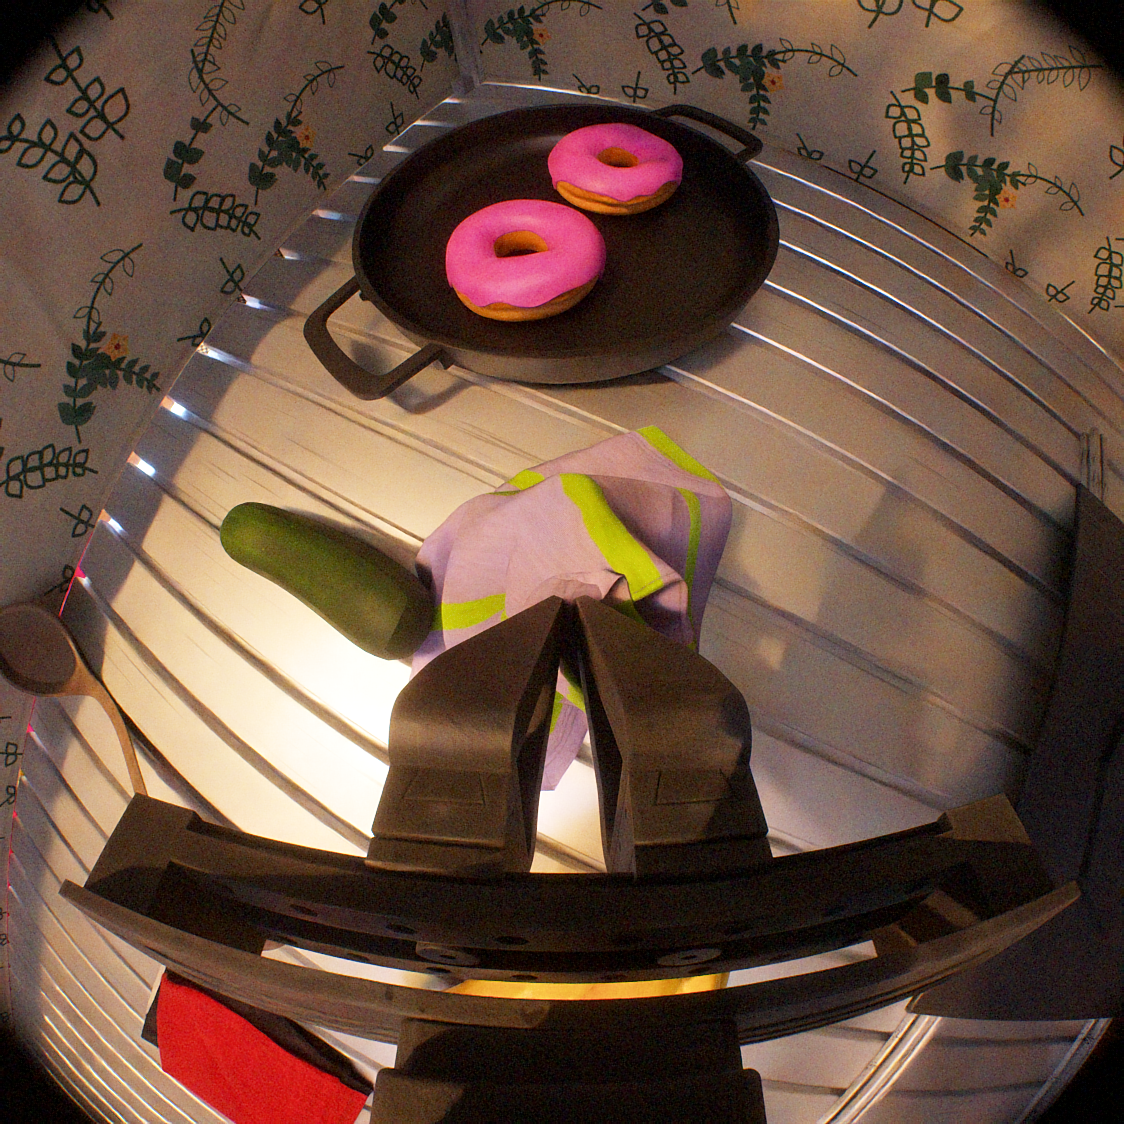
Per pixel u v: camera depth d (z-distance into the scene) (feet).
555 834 0.762
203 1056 0.585
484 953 0.210
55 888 0.722
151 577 0.911
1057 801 0.609
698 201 1.040
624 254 1.000
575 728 0.783
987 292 0.986
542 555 0.484
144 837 0.170
